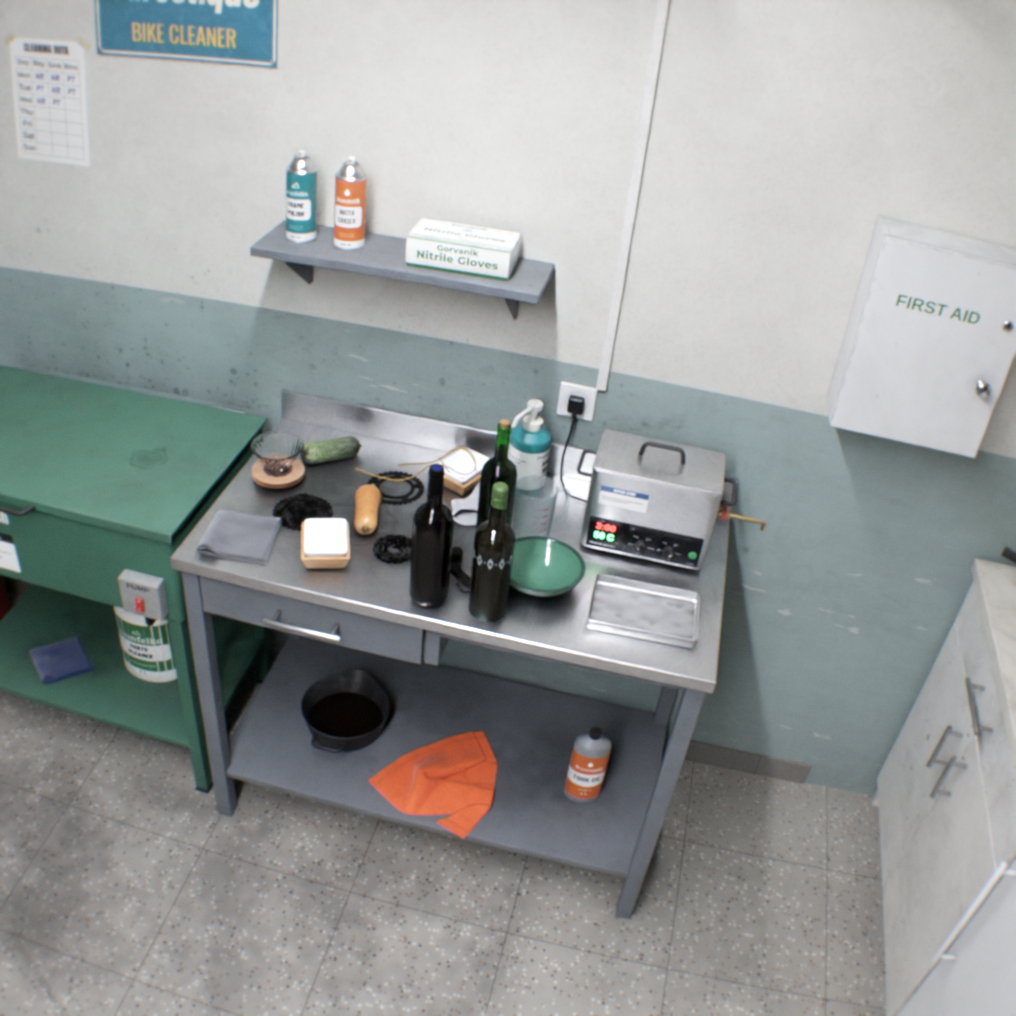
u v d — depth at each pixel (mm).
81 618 2805
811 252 1980
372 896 2401
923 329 1872
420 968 2255
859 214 1913
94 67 2062
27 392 2442
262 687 2688
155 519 2080
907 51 1713
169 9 1952
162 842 2448
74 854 2378
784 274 2020
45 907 2242
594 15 1807
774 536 2385
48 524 2129
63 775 2571
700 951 2358
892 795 2545
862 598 2430
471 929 2356
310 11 1908
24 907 2232
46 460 2211
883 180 1863
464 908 2402
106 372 2538
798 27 1737
